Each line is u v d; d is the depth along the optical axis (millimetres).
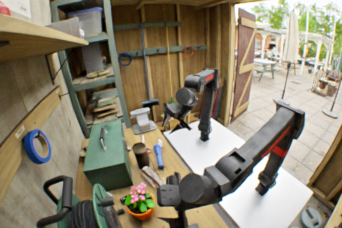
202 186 250
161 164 743
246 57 2234
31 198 285
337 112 2625
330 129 2088
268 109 3058
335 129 2054
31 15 419
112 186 620
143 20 1837
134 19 1838
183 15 2077
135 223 488
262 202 503
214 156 793
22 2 328
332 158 959
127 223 486
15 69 335
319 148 1734
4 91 275
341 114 2511
